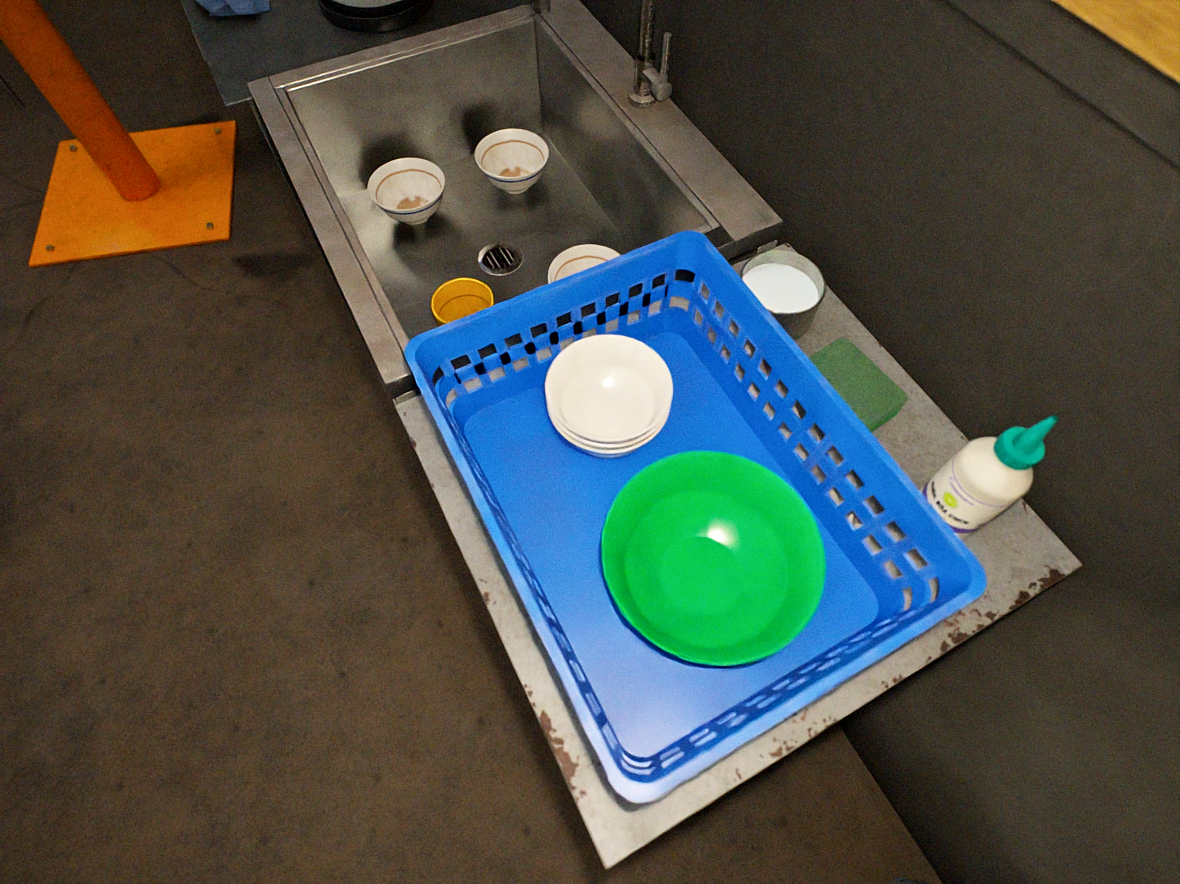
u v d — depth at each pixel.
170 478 1.555
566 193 1.094
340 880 1.182
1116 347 0.511
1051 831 0.839
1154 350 0.488
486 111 1.087
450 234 1.047
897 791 1.195
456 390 0.652
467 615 1.409
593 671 0.566
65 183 2.008
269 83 0.922
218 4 1.051
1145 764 0.658
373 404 1.659
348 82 0.948
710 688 0.561
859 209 0.690
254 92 0.913
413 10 1.051
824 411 0.578
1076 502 0.602
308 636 1.385
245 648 1.372
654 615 0.563
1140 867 0.724
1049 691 0.736
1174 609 0.560
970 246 0.590
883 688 0.566
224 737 1.291
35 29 1.573
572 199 1.088
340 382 1.690
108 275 1.852
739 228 0.799
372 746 1.286
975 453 0.554
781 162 0.769
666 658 0.572
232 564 1.457
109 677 1.342
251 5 1.062
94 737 1.289
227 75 0.995
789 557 0.576
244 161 2.083
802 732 0.549
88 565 1.453
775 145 0.766
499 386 0.678
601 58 0.959
